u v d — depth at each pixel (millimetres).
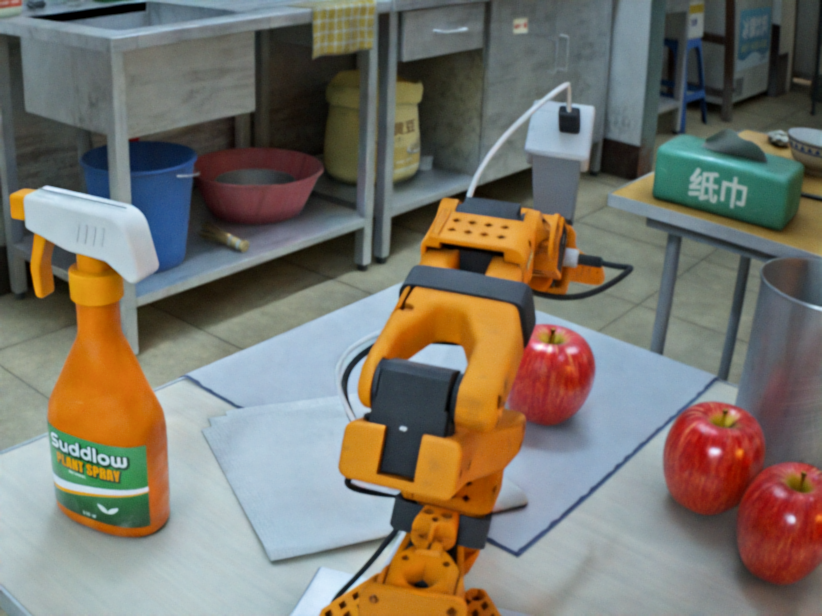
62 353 2488
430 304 439
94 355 608
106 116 2217
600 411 767
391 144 2856
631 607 547
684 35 4237
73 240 590
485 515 532
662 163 1244
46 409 2228
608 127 3762
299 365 864
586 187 3663
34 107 2529
